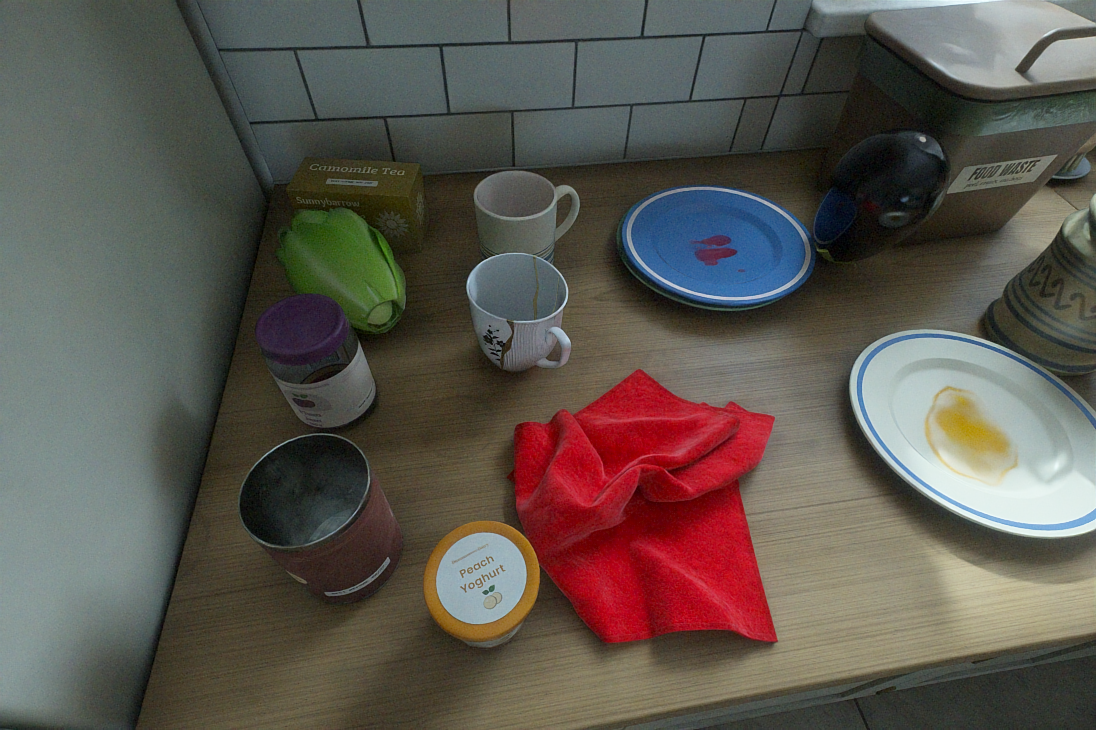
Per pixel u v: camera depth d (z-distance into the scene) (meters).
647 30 0.624
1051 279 0.498
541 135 0.699
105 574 0.338
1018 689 1.192
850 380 0.501
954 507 0.427
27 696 0.278
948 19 0.582
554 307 0.496
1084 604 0.404
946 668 0.845
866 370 0.510
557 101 0.668
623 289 0.592
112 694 0.334
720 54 0.659
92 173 0.368
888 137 0.501
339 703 0.350
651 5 0.605
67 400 0.323
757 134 0.751
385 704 0.350
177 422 0.430
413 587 0.394
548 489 0.403
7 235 0.296
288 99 0.617
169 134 0.470
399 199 0.565
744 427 0.470
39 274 0.314
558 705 0.353
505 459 0.460
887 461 0.450
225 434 0.467
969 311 0.587
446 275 0.597
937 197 0.501
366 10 0.565
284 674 0.359
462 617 0.318
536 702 0.353
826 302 0.589
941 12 0.593
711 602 0.377
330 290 0.479
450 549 0.342
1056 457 0.470
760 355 0.540
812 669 0.370
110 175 0.386
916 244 0.655
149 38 0.460
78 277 0.343
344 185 0.570
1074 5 0.664
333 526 0.418
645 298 0.585
